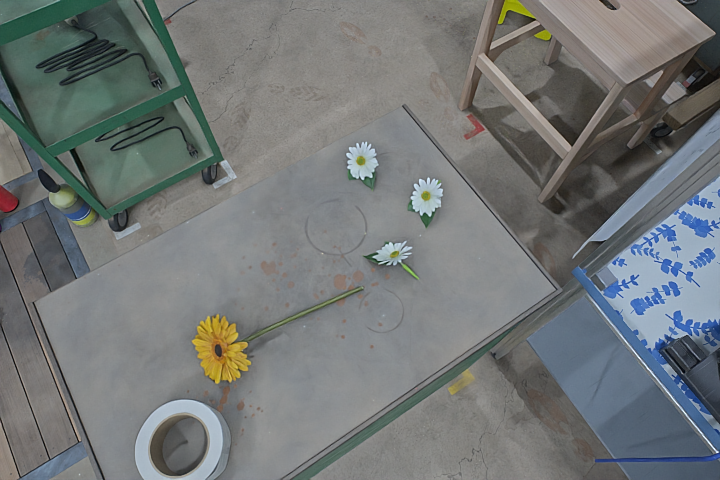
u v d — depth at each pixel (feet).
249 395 2.478
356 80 6.816
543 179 6.199
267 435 2.404
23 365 5.274
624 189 6.145
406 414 5.087
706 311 2.961
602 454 4.942
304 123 6.528
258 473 2.338
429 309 2.657
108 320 2.628
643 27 4.336
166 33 4.153
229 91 6.735
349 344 2.581
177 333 2.602
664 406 4.403
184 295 2.684
